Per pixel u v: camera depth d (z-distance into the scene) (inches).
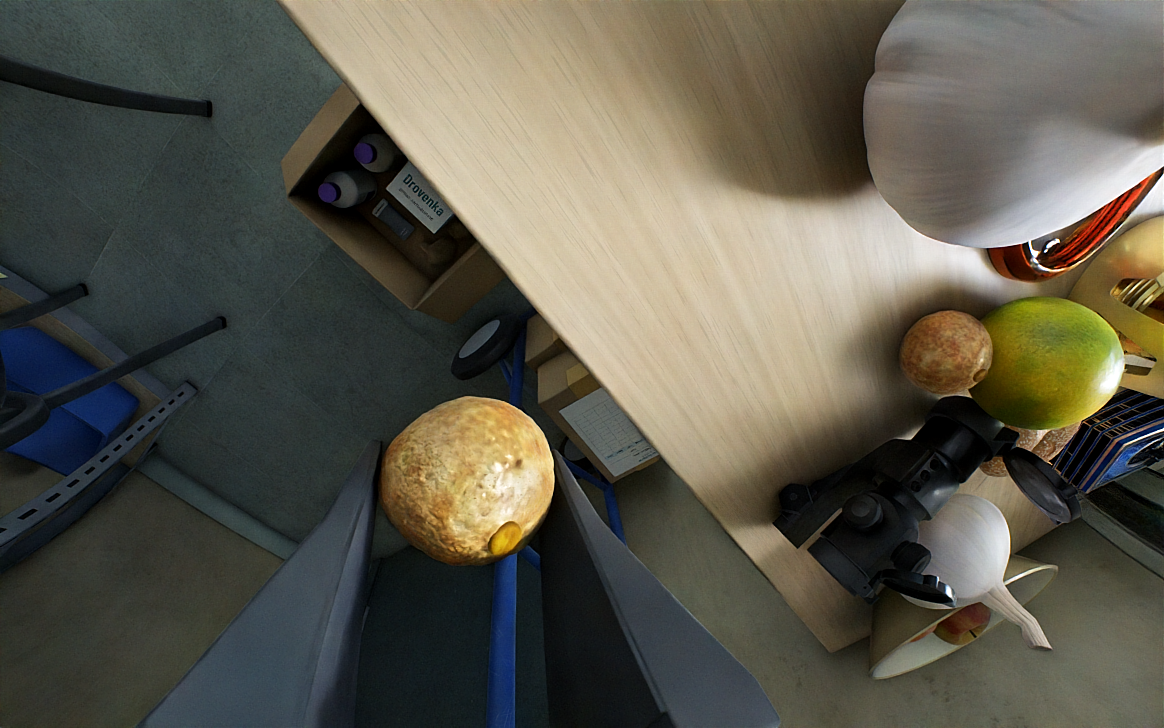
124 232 27.13
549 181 5.11
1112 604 12.91
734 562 26.06
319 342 35.57
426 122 4.53
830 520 10.56
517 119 4.66
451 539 2.99
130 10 20.03
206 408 37.58
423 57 4.14
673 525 31.22
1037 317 5.74
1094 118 2.62
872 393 8.02
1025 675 13.14
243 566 42.71
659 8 4.15
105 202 25.60
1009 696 13.02
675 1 4.12
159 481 38.66
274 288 32.22
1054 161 2.95
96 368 29.09
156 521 36.37
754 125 4.99
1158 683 11.34
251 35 22.15
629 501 35.84
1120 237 6.61
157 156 24.82
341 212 27.66
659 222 5.58
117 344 32.14
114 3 19.77
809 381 7.57
